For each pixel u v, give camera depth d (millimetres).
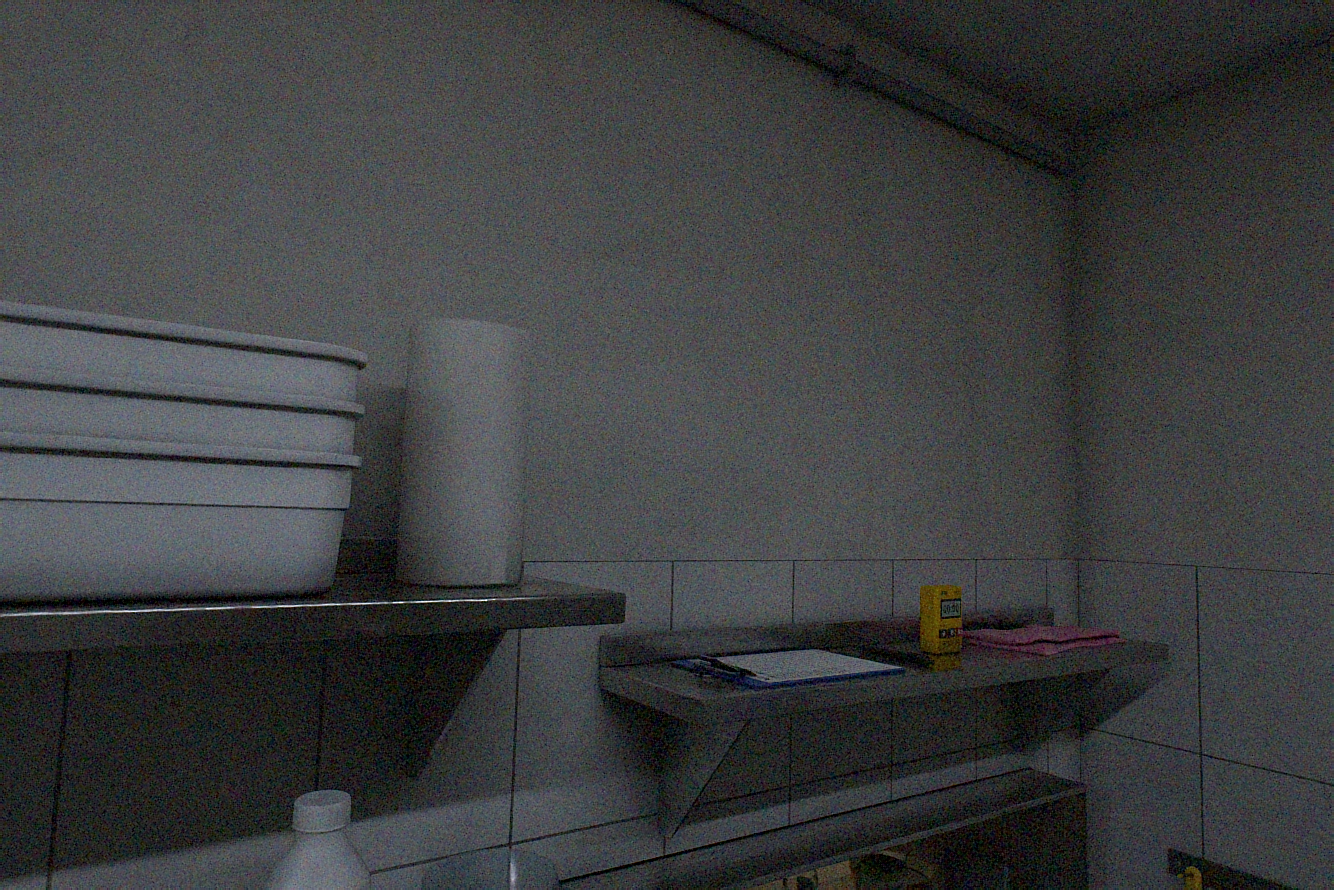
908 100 1292
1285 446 1268
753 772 1077
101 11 721
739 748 1066
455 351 699
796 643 1111
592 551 962
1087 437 1525
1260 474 1293
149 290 730
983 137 1408
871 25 1254
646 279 1024
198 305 750
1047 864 1367
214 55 768
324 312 811
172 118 747
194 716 732
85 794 685
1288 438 1265
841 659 1033
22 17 689
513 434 719
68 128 703
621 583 981
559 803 922
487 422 701
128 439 513
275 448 559
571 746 934
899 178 1301
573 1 987
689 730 951
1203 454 1362
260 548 554
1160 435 1420
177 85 750
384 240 847
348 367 594
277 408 560
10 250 677
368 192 840
